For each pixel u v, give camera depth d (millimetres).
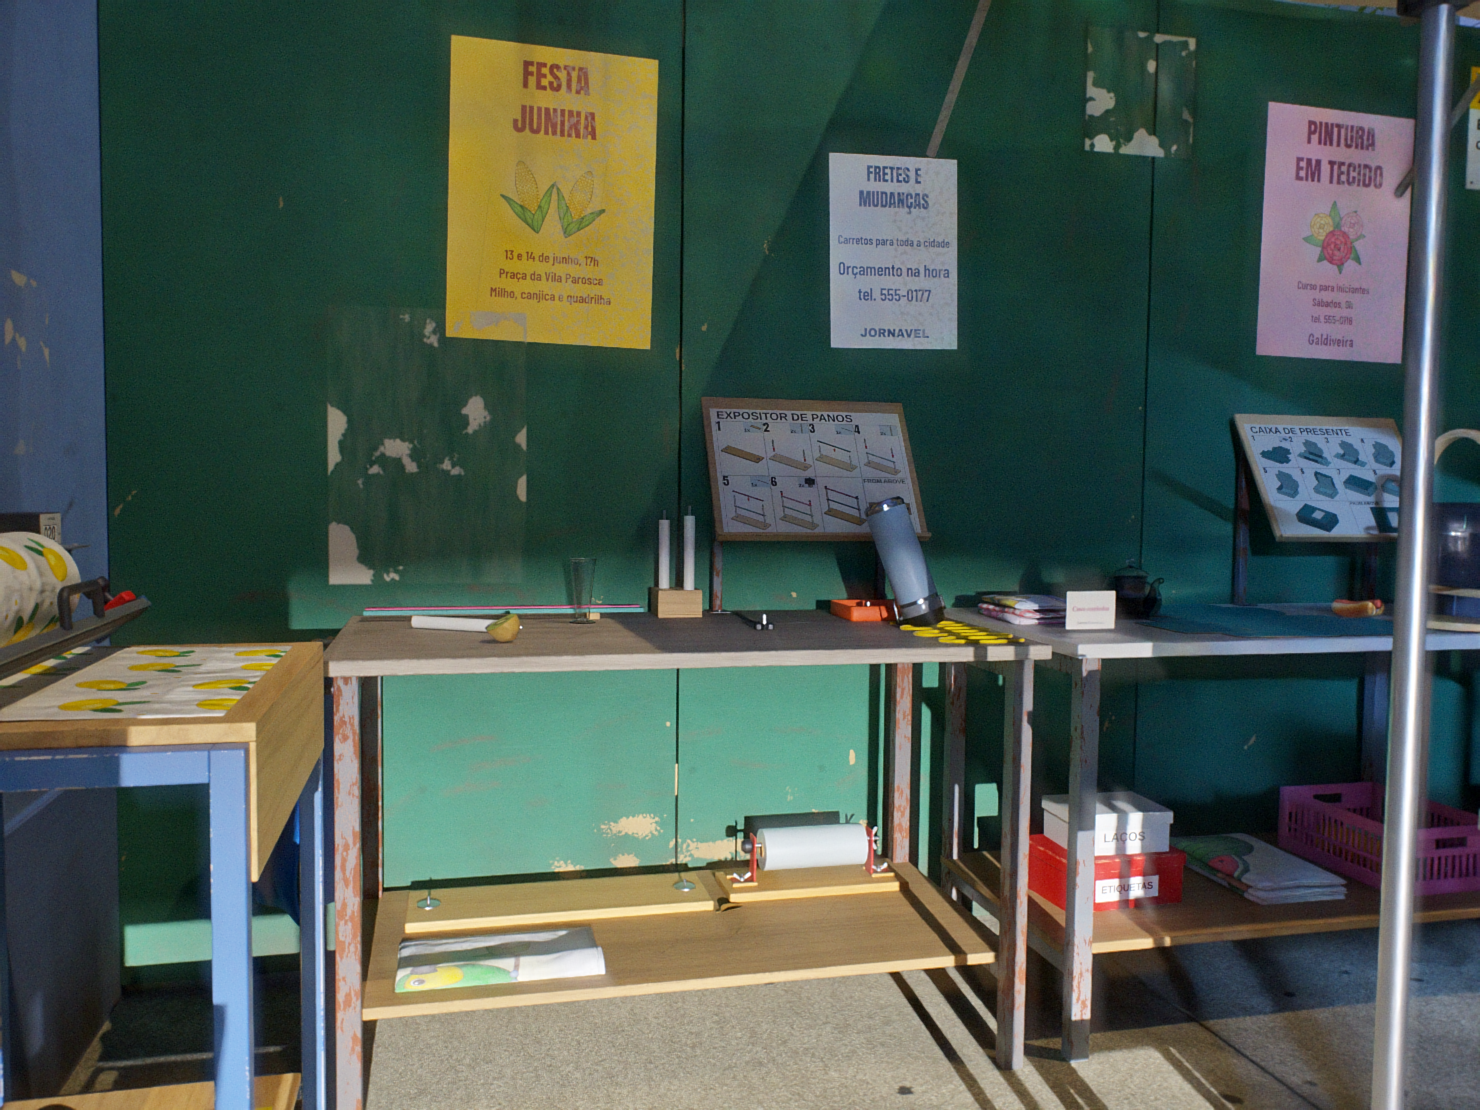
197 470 2282
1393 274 2911
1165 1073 2067
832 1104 1948
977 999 2359
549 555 2455
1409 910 988
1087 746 2069
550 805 2488
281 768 1242
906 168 2591
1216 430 2818
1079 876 2080
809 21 2519
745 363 2531
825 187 2550
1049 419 2711
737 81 2490
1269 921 2261
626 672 2509
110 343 2232
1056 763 2769
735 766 2580
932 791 2697
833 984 2422
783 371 2552
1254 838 2667
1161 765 2838
